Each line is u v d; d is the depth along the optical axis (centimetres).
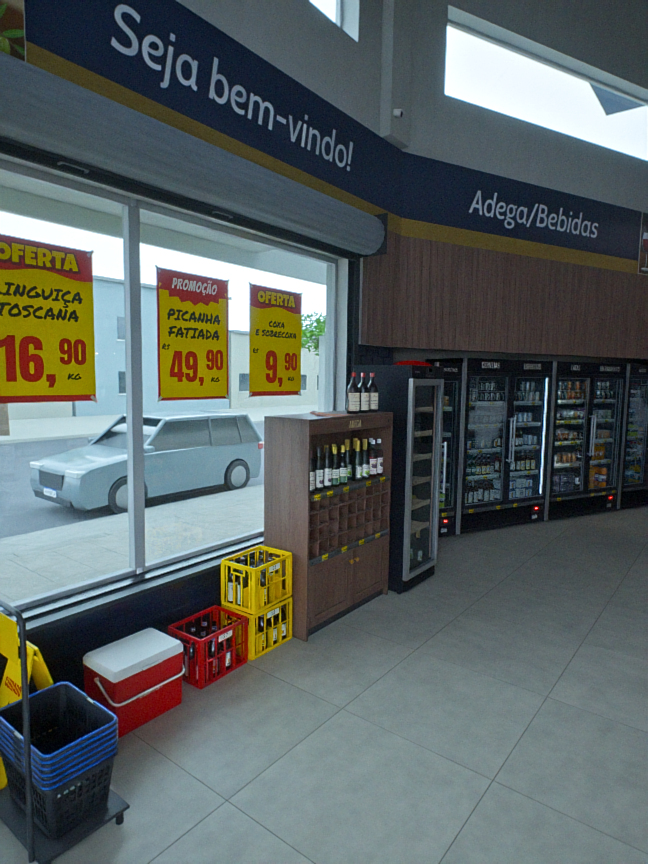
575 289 667.8
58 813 206.8
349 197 471.5
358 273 485.5
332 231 420.2
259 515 724.4
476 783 251.0
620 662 360.7
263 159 388.4
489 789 247.5
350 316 494.2
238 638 370.4
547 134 629.7
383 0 497.6
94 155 272.5
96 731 214.4
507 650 374.4
